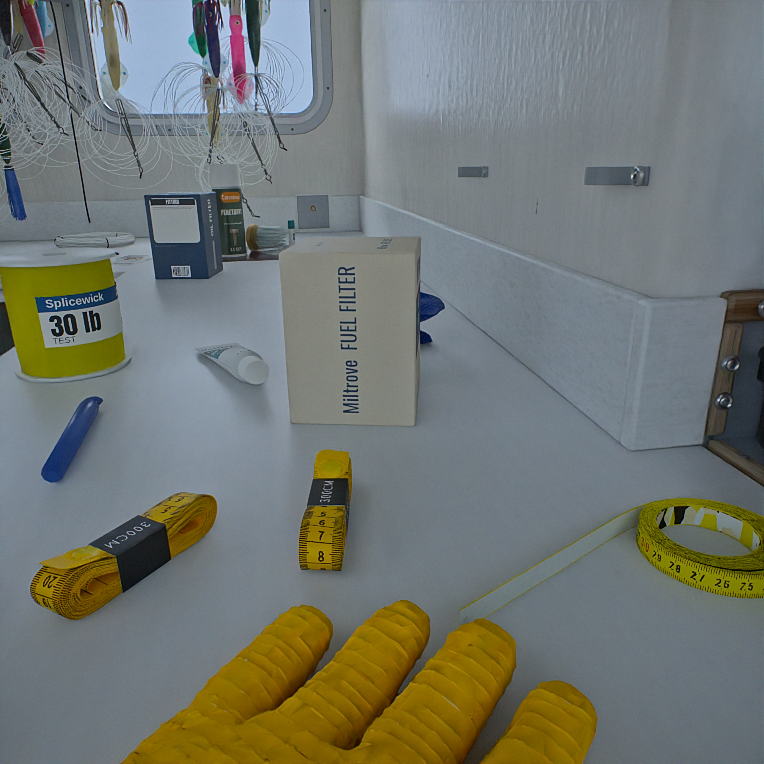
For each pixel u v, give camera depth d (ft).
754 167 1.292
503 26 2.158
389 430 1.559
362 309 1.486
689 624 0.892
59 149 5.701
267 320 2.692
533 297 1.920
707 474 1.317
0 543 1.110
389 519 1.167
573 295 1.648
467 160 2.674
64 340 1.916
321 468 1.192
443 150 3.058
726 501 1.212
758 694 0.774
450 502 1.223
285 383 1.907
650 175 1.355
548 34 1.809
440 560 1.044
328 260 1.454
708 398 1.404
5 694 0.790
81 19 5.386
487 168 2.406
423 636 0.786
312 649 0.781
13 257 1.925
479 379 1.917
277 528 1.144
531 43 1.932
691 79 1.244
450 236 2.844
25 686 0.802
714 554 1.049
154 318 2.758
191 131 5.808
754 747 0.704
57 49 5.444
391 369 1.530
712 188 1.295
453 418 1.626
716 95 1.236
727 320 1.355
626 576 0.997
